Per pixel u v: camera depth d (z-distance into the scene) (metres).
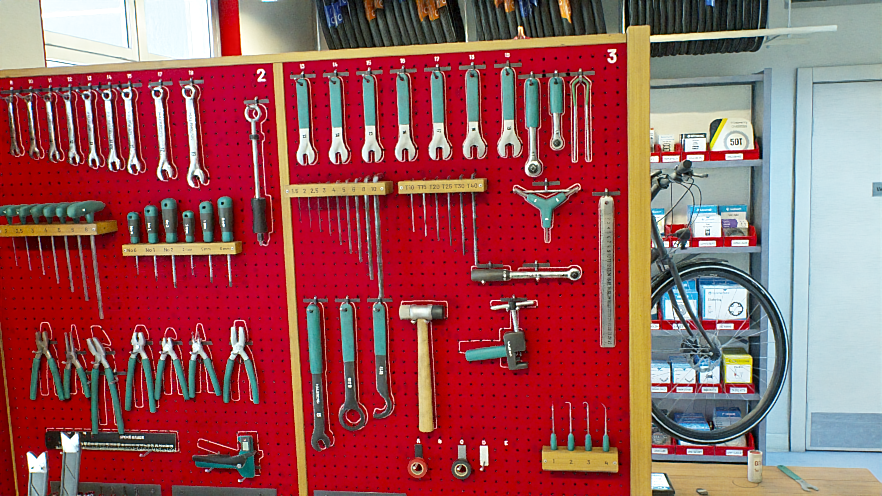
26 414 2.047
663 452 4.620
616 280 1.762
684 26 3.931
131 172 1.897
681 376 4.557
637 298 1.735
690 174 2.918
